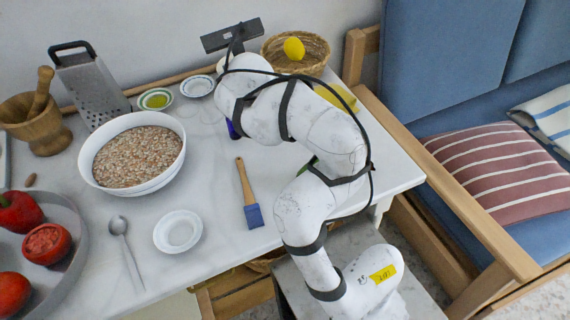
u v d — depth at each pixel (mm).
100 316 666
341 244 948
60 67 865
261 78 610
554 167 1174
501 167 1175
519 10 1319
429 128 1456
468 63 1371
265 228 767
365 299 590
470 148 1224
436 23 1187
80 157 800
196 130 965
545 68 1608
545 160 1189
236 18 1062
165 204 817
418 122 1482
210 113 1007
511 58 1492
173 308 1177
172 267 720
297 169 866
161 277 708
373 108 1296
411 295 858
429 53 1256
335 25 1238
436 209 1262
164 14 966
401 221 1390
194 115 1004
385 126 1236
